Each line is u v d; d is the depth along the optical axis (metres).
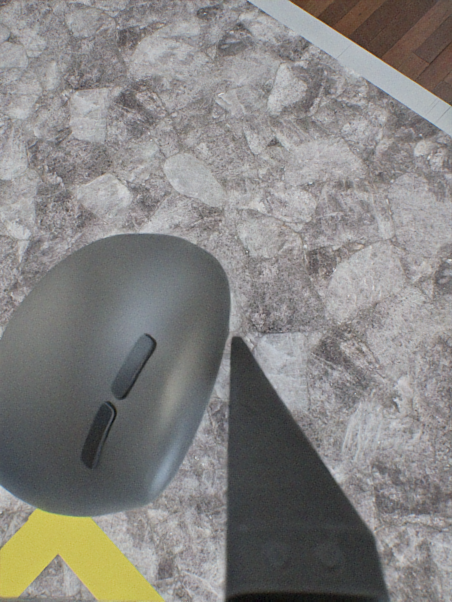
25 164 0.471
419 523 0.355
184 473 0.379
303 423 0.382
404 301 0.403
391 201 0.429
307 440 0.112
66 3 0.525
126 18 0.512
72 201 0.455
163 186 0.452
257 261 0.423
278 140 0.455
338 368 0.392
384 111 0.455
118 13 0.515
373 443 0.373
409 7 1.344
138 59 0.495
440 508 0.357
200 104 0.474
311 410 0.384
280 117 0.462
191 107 0.474
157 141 0.466
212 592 0.354
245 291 0.416
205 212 0.440
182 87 0.481
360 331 0.399
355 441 0.375
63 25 0.517
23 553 0.371
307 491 0.098
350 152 0.446
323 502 0.096
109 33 0.508
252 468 0.104
